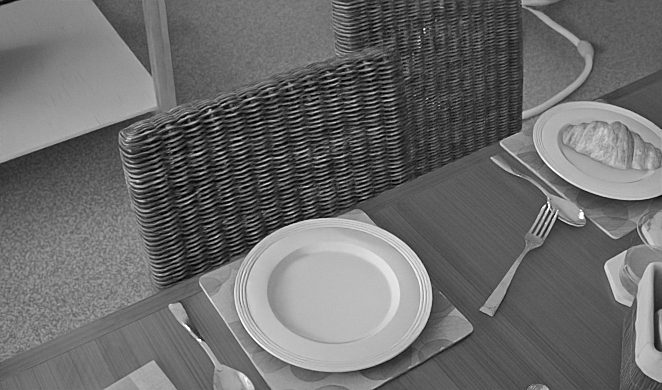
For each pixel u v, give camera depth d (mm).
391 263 896
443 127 1408
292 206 1014
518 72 1449
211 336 830
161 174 877
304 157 1000
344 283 882
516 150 1094
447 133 1414
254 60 2657
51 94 2064
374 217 984
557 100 2504
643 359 721
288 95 966
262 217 998
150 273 956
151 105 2037
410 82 1316
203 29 2812
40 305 1794
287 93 944
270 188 1050
